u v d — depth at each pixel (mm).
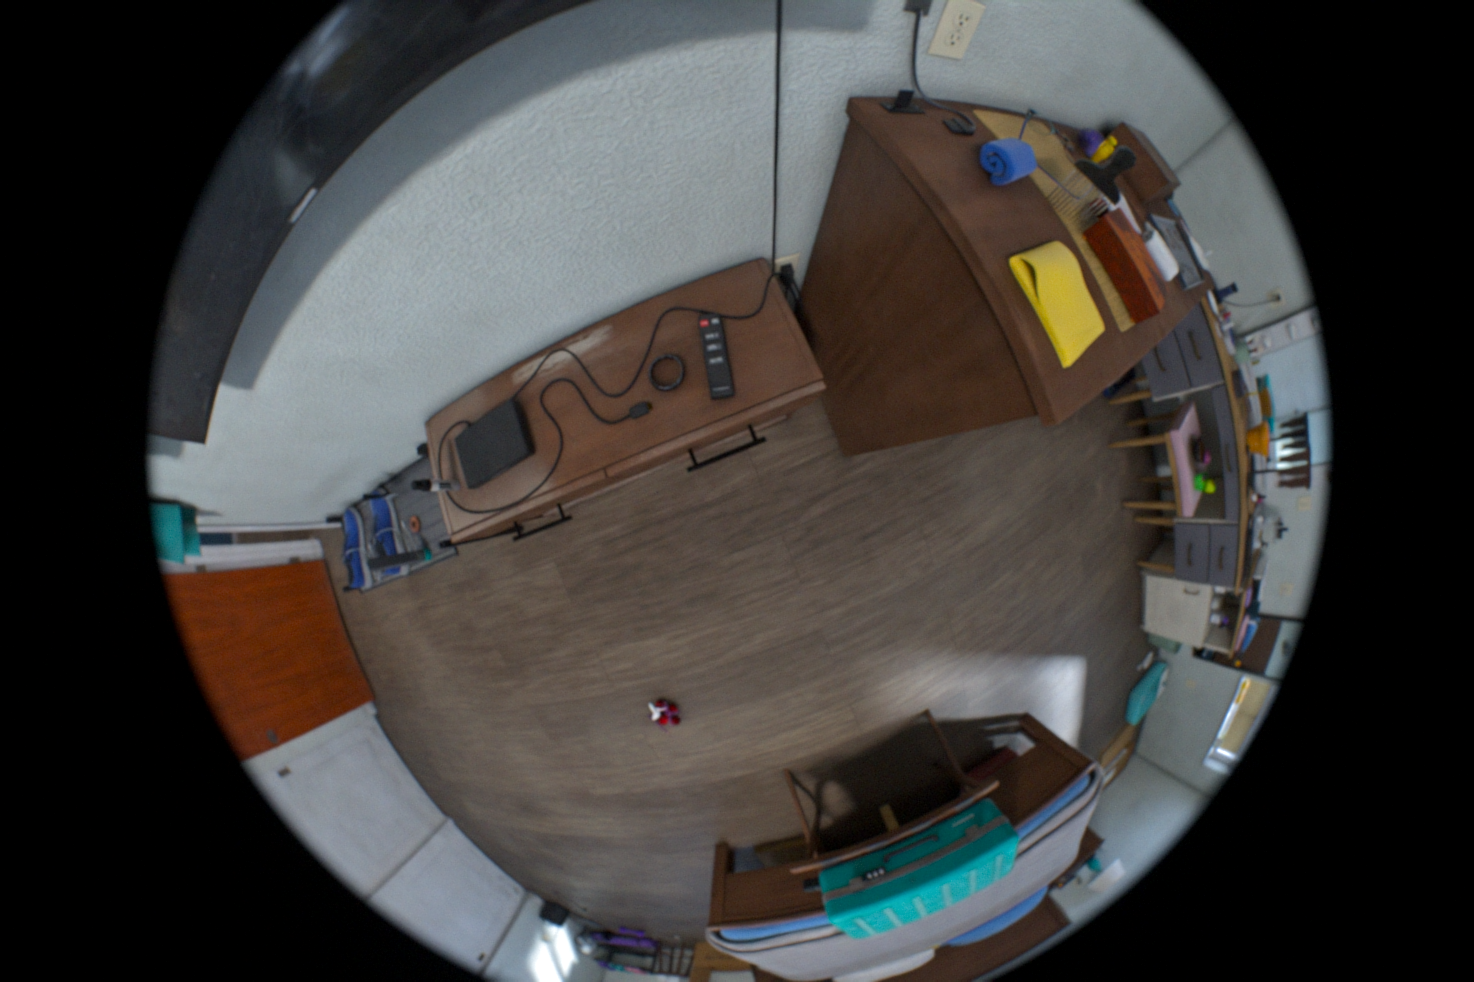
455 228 300
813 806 976
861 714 1030
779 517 1111
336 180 124
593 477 632
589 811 971
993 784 527
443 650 1059
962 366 414
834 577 1089
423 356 474
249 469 262
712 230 549
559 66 181
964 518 1100
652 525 1113
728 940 407
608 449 636
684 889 886
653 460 661
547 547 1108
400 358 437
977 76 267
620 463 635
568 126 257
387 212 211
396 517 781
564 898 818
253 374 174
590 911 799
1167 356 688
